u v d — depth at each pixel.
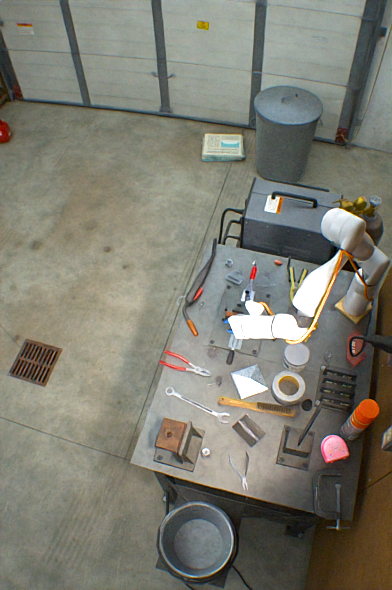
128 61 3.576
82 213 3.335
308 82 3.304
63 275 3.029
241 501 2.034
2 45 3.722
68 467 2.337
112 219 3.290
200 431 1.564
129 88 3.797
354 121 3.414
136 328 2.792
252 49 3.214
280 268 1.947
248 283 1.910
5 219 3.337
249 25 3.066
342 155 3.615
